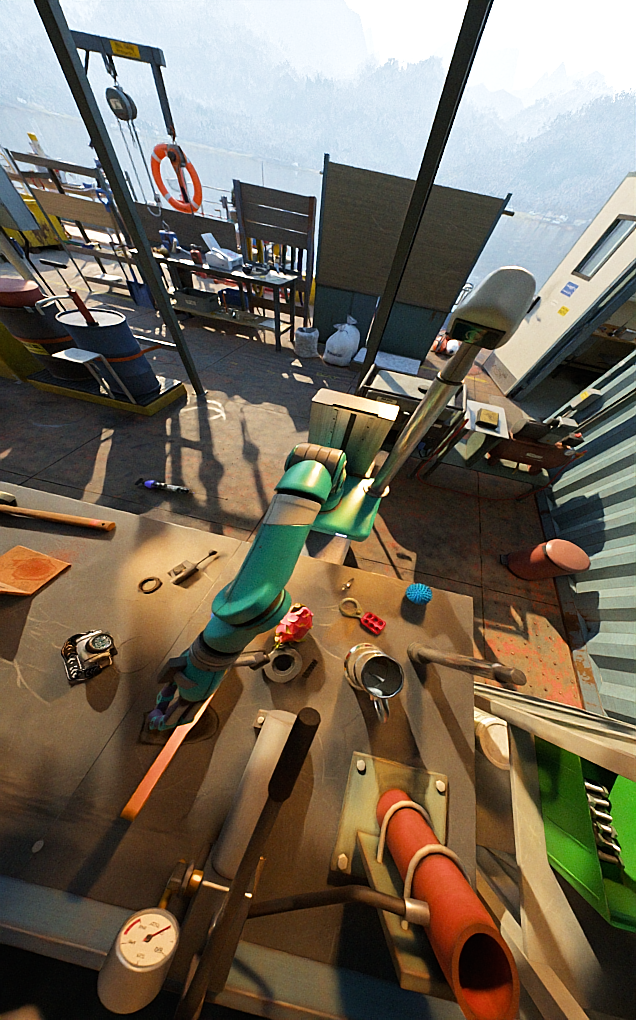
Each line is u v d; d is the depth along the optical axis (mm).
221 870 362
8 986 329
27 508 723
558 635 1533
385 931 301
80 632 564
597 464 1820
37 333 1844
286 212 2599
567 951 419
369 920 392
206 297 3315
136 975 262
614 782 534
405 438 639
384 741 520
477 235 2416
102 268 3773
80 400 2253
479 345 378
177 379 2650
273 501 347
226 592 312
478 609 1566
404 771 489
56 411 2129
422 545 1798
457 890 295
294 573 710
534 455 1814
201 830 422
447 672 611
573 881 432
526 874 462
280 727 460
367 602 688
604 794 524
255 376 2892
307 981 342
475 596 1616
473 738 542
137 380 2099
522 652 1446
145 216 2843
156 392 2259
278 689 549
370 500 885
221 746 485
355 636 633
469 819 470
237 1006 312
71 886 376
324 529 815
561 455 1791
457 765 513
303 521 337
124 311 3475
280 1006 316
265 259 5787
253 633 294
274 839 427
